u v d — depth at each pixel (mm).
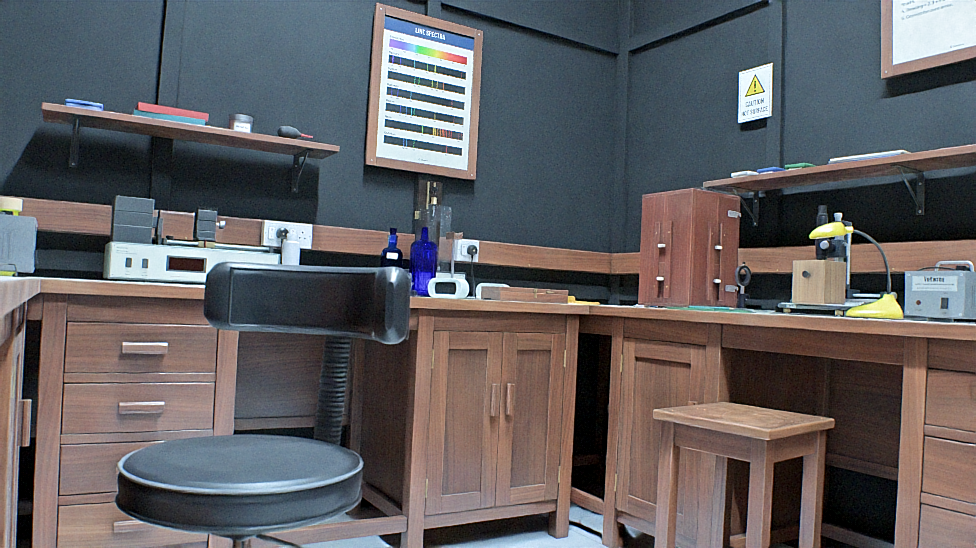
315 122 2772
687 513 2201
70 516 1766
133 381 1850
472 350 2396
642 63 3448
